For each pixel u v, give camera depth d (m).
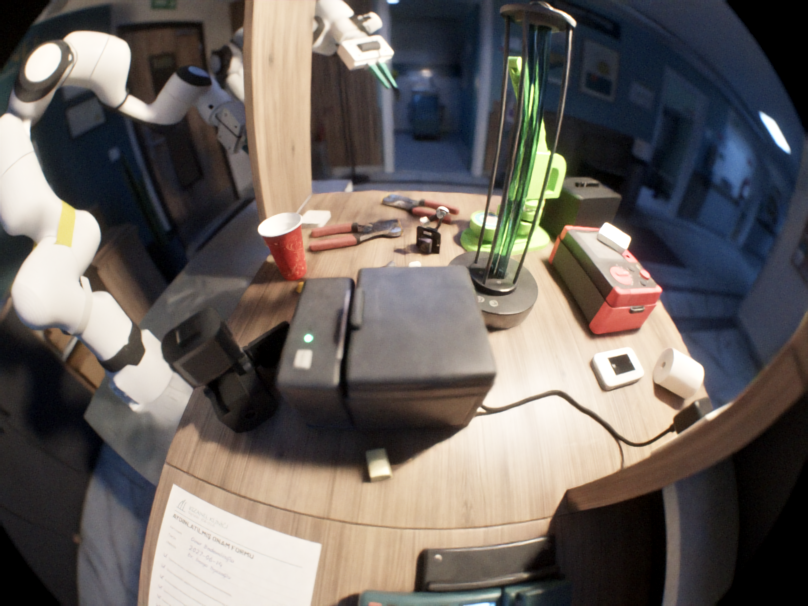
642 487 0.111
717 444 0.057
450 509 0.222
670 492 0.089
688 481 0.083
